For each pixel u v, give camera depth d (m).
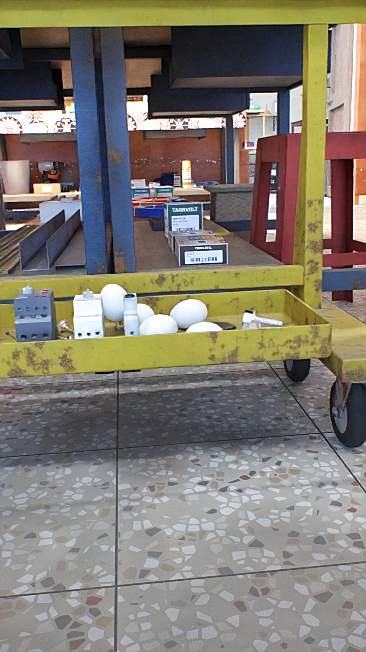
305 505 0.718
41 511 0.724
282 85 2.133
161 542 0.657
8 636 0.531
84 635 0.530
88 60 1.050
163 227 1.898
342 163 1.634
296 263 1.052
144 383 1.139
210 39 1.715
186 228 1.600
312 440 0.884
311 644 0.511
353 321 0.914
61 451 0.876
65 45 2.062
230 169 3.372
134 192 3.114
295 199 1.381
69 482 0.789
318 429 0.920
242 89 2.172
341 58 5.799
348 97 5.426
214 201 2.701
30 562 0.631
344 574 0.596
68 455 0.863
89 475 0.805
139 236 1.770
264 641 0.516
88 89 1.062
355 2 0.884
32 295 0.795
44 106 2.573
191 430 0.931
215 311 0.959
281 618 0.542
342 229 1.692
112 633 0.531
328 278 1.198
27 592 0.586
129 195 1.114
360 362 0.743
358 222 3.896
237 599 0.567
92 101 1.067
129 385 1.131
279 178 1.402
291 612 0.549
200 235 1.367
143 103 4.388
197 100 2.842
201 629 0.532
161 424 0.956
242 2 0.868
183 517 0.702
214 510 0.714
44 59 2.092
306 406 1.007
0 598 0.579
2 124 4.269
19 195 4.446
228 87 2.138
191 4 0.862
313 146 0.933
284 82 2.054
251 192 2.463
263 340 0.744
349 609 0.550
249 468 0.809
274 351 0.749
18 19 0.844
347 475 0.783
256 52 1.737
